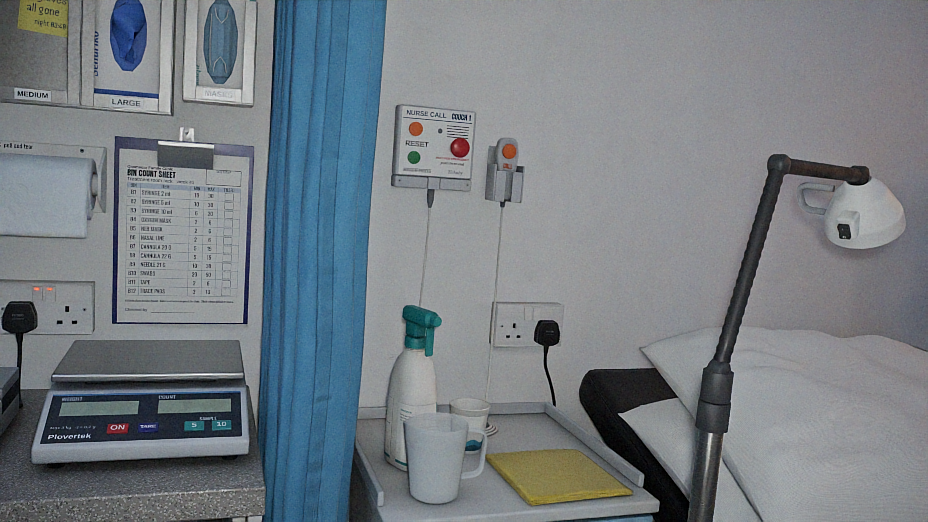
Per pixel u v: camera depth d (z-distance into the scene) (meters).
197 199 1.332
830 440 1.050
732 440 1.089
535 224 1.549
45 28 1.228
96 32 1.193
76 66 1.185
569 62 1.521
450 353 1.533
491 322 1.542
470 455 1.315
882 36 1.750
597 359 1.640
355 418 1.144
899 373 1.219
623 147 1.585
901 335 1.902
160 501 0.956
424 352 1.228
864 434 1.064
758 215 0.776
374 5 1.058
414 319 1.216
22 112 1.239
